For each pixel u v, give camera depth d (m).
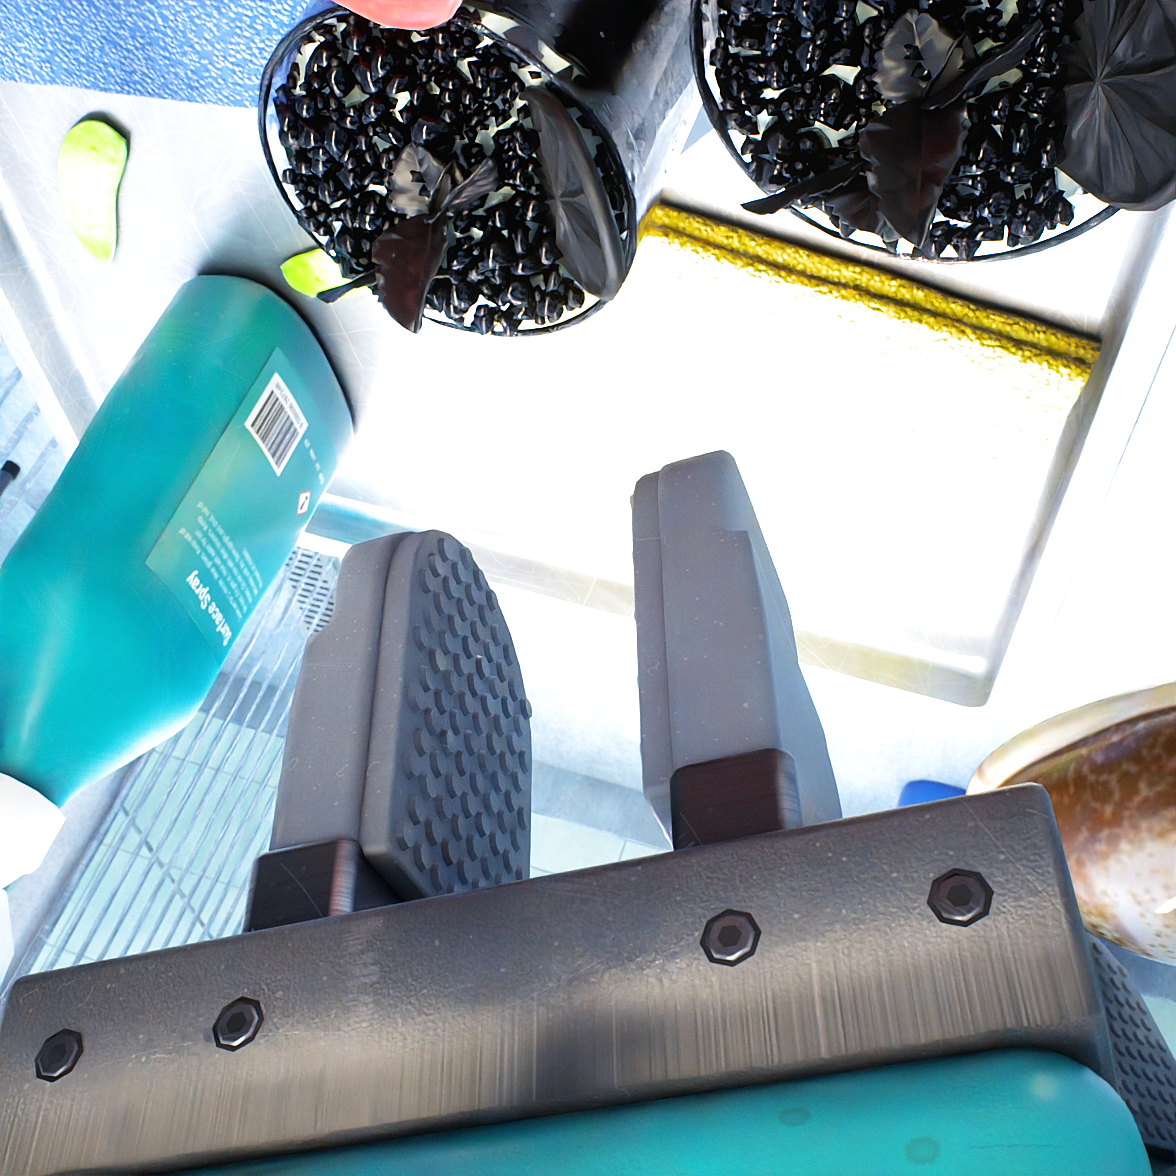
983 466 0.476
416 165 0.250
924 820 0.114
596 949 0.117
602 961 0.116
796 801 0.127
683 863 0.119
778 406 0.485
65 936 1.756
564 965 0.117
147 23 0.441
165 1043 0.125
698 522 0.152
